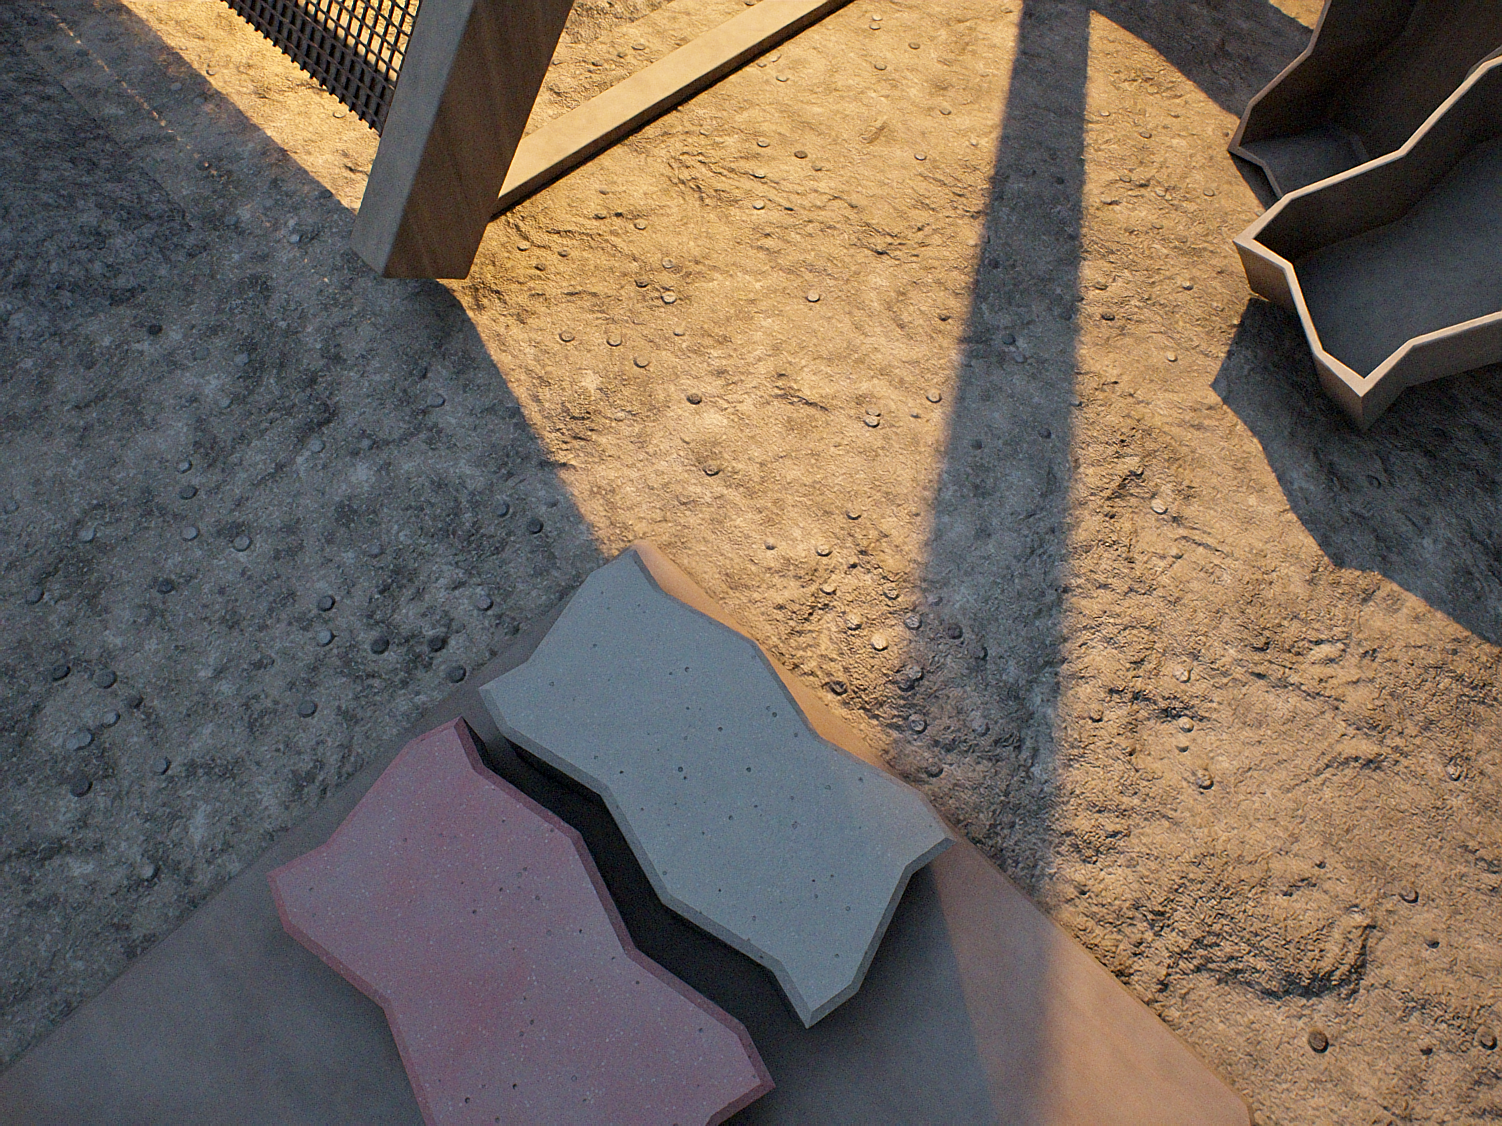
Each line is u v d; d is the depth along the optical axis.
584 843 0.418
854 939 0.402
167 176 0.690
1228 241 0.725
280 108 0.730
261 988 0.431
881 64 0.798
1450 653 0.570
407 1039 0.374
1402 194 0.610
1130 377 0.655
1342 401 0.618
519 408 0.612
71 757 0.492
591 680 0.448
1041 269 0.698
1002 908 0.467
